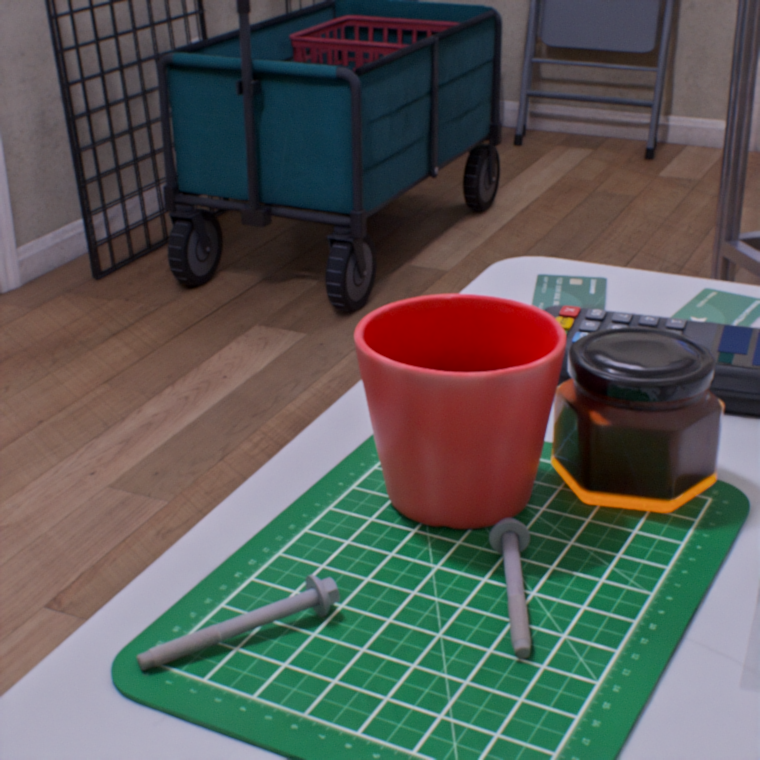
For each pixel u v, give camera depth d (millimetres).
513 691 562
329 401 2539
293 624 608
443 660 582
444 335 725
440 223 3531
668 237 3406
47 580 1985
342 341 2806
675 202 3679
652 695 563
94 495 2219
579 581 638
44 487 2244
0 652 1823
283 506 712
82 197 3082
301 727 542
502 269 1047
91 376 2657
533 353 702
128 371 2679
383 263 3249
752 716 550
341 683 568
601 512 697
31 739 542
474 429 643
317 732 539
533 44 4210
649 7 4031
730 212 2925
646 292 997
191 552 671
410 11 3491
